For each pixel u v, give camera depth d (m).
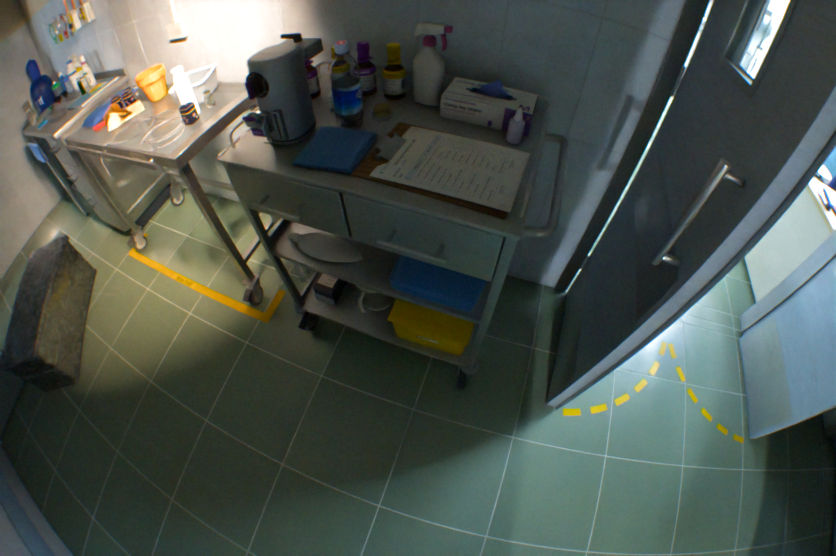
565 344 1.329
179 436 1.063
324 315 1.310
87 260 1.509
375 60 0.985
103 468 0.873
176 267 1.553
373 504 1.037
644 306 0.714
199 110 0.933
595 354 0.946
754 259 1.736
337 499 1.033
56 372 0.939
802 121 0.283
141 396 1.123
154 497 0.878
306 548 0.903
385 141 0.749
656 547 0.925
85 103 1.032
